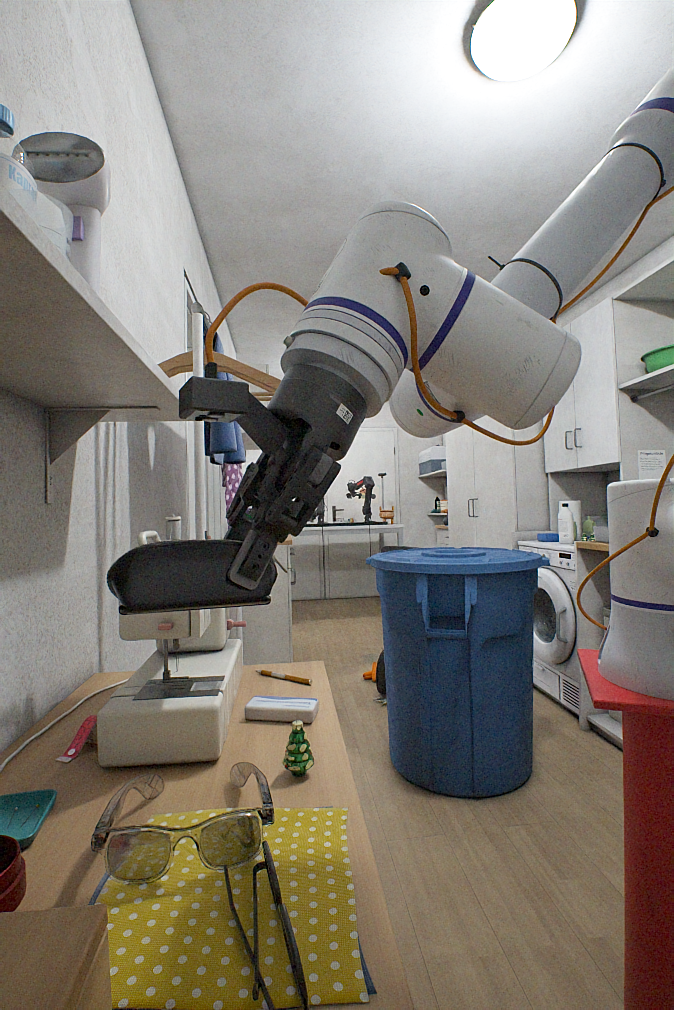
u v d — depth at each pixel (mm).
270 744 613
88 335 458
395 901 1234
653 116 581
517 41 1245
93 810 476
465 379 413
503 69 1333
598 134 1667
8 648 629
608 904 1190
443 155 1769
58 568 780
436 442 5915
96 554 942
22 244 300
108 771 552
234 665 737
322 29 1273
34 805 480
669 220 2194
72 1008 186
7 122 490
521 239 2352
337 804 481
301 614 4870
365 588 5727
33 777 539
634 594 641
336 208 2078
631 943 654
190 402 322
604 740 2058
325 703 742
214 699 580
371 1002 278
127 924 335
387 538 5776
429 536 5865
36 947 205
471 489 3524
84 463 895
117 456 1076
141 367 564
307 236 2288
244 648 2914
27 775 543
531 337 394
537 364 396
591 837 1447
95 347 491
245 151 1723
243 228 2205
